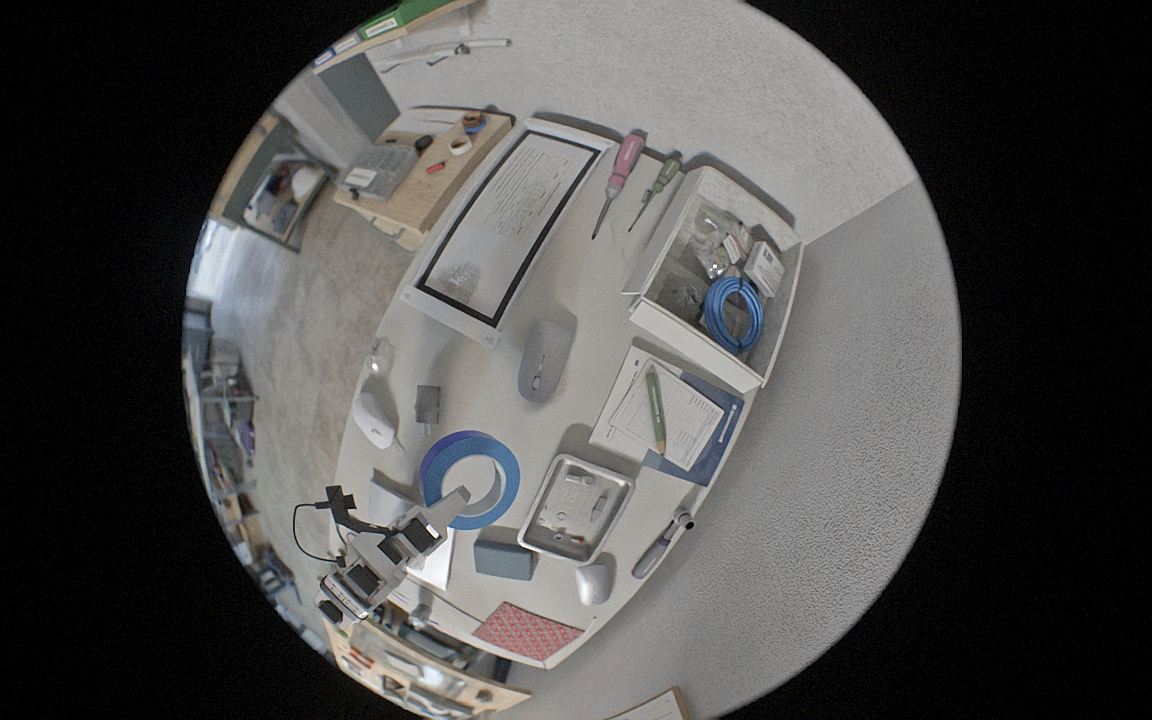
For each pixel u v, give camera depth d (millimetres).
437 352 399
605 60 276
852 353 244
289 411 1107
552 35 240
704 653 178
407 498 378
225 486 722
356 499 379
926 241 92
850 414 216
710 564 317
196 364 812
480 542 366
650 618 331
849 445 198
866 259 235
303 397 1115
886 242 184
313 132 658
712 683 116
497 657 508
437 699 241
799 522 215
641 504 386
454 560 375
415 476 385
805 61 90
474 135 471
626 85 320
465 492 261
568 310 404
